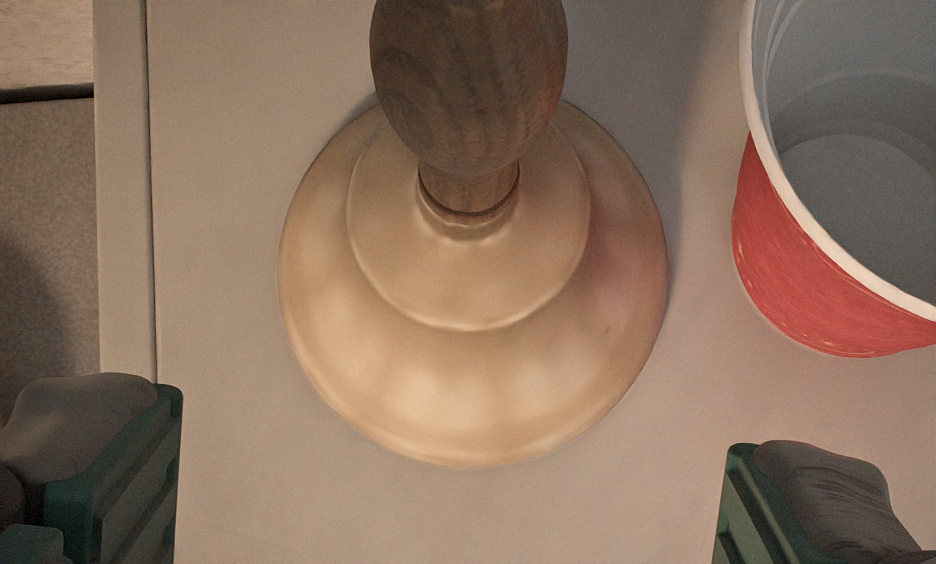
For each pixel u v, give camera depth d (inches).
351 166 12.12
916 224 12.69
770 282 11.13
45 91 19.19
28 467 4.26
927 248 12.65
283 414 12.45
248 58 13.05
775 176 8.37
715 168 12.84
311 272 12.15
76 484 4.26
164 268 12.69
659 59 13.04
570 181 10.60
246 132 12.92
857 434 12.40
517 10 6.71
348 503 12.30
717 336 12.56
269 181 12.84
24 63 18.19
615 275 11.90
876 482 4.97
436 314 10.46
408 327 10.85
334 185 12.20
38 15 16.81
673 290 12.64
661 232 12.57
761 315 12.59
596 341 11.90
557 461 12.36
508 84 7.09
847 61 11.56
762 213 10.20
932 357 12.52
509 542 12.24
